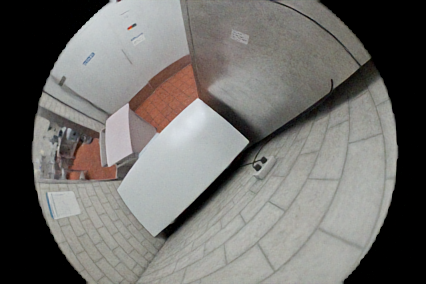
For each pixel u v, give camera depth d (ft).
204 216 2.290
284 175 1.037
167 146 2.835
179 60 5.774
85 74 1.487
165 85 6.402
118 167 3.106
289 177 0.924
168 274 0.769
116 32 1.276
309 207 0.460
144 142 4.020
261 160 1.579
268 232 0.598
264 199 1.031
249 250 0.567
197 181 2.700
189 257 0.997
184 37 4.246
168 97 6.217
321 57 0.414
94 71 1.837
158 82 6.102
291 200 0.669
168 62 5.295
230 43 1.052
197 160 2.783
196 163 2.771
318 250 0.193
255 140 3.081
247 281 0.306
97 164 5.442
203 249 1.007
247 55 1.090
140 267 1.186
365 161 0.188
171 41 3.979
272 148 2.143
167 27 2.904
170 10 1.905
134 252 1.482
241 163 4.106
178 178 2.706
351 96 0.412
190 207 5.206
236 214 1.260
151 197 2.604
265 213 0.825
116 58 2.370
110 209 1.949
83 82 1.640
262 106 1.791
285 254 0.331
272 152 1.964
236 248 0.685
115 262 0.793
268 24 0.497
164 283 0.575
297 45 0.514
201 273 0.586
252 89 1.628
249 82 1.539
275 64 0.930
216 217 1.697
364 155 0.206
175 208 2.574
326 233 0.227
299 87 0.930
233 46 1.077
